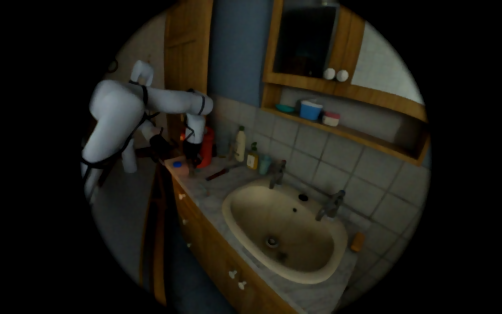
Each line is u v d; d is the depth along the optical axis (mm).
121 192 825
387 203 555
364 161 587
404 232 518
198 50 904
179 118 1378
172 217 1501
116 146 276
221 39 983
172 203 1664
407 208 503
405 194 502
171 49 1254
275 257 614
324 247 589
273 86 711
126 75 2024
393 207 541
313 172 759
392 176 526
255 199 811
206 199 661
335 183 694
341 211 682
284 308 455
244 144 941
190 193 683
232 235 527
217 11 942
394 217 543
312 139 722
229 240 523
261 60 812
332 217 633
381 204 572
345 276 433
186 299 901
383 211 571
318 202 751
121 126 259
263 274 428
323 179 731
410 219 497
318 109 592
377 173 562
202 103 510
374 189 581
